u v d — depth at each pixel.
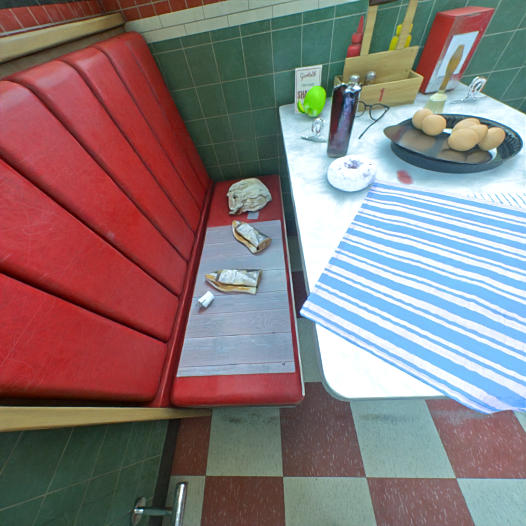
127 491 0.594
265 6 0.655
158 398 0.535
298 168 0.567
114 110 0.516
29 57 0.398
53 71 0.390
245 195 0.907
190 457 0.821
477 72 0.794
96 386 0.380
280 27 0.691
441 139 0.522
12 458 0.361
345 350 0.285
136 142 0.578
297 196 0.496
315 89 0.682
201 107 0.870
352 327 0.300
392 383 0.256
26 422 0.251
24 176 0.330
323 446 0.790
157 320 0.560
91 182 0.427
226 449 0.821
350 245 0.388
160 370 0.546
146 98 0.652
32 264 0.313
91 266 0.402
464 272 0.322
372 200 0.452
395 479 0.716
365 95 0.691
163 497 0.745
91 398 0.381
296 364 0.552
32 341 0.301
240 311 0.656
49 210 0.346
